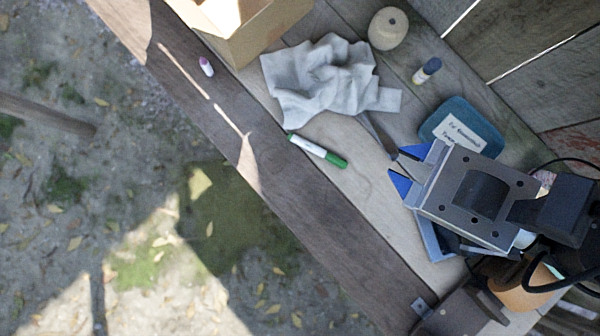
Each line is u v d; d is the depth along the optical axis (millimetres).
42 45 1713
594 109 695
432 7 844
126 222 1632
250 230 1643
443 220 379
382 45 834
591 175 827
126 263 1612
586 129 745
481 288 802
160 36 864
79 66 1706
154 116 1689
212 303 1603
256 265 1626
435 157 407
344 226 825
